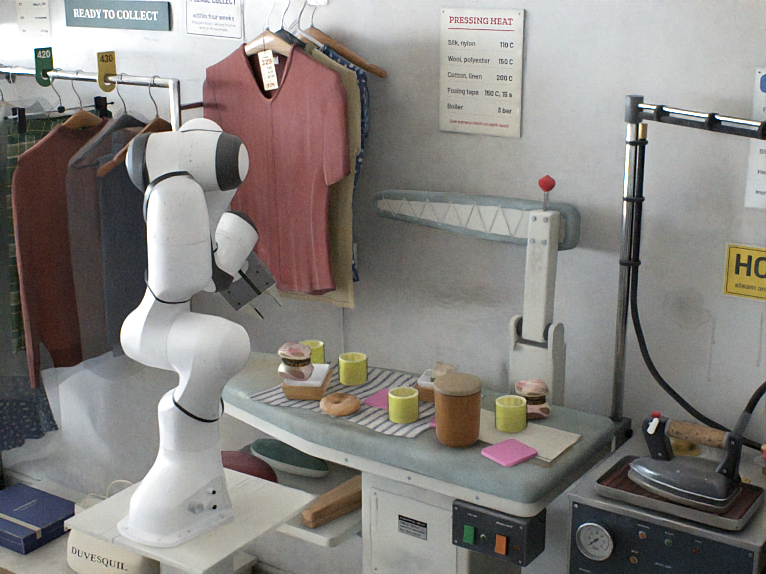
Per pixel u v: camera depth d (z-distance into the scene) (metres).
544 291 2.566
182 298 2.071
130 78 2.928
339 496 2.740
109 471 3.828
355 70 2.772
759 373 2.481
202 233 2.025
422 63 2.775
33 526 3.531
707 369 2.546
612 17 2.479
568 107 2.587
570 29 2.540
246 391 2.682
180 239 2.003
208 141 2.056
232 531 2.116
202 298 3.389
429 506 2.474
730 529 2.043
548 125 2.625
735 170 2.407
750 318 2.463
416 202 2.775
